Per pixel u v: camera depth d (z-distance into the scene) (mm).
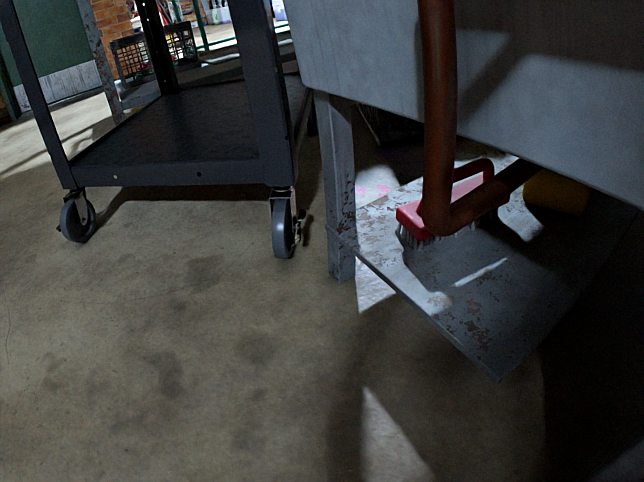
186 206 943
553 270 292
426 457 259
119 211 1011
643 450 74
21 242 977
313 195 826
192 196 984
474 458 230
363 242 479
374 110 940
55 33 3038
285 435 350
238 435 367
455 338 290
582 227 316
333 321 490
